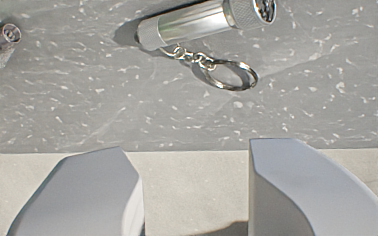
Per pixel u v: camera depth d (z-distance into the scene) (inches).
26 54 15.71
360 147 15.25
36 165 68.76
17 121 17.44
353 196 6.33
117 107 16.21
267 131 15.58
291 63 14.07
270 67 14.27
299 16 13.24
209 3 13.07
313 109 14.79
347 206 6.16
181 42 14.38
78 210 6.35
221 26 13.00
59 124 17.13
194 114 15.76
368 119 14.62
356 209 6.11
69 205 6.46
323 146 15.49
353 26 13.10
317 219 5.99
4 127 17.73
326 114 14.80
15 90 16.65
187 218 68.89
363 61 13.61
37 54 15.62
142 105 15.96
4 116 17.43
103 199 6.51
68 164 7.41
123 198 6.49
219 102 15.31
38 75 16.09
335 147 15.42
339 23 13.13
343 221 5.95
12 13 14.94
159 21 13.60
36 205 6.54
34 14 14.81
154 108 15.93
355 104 14.42
